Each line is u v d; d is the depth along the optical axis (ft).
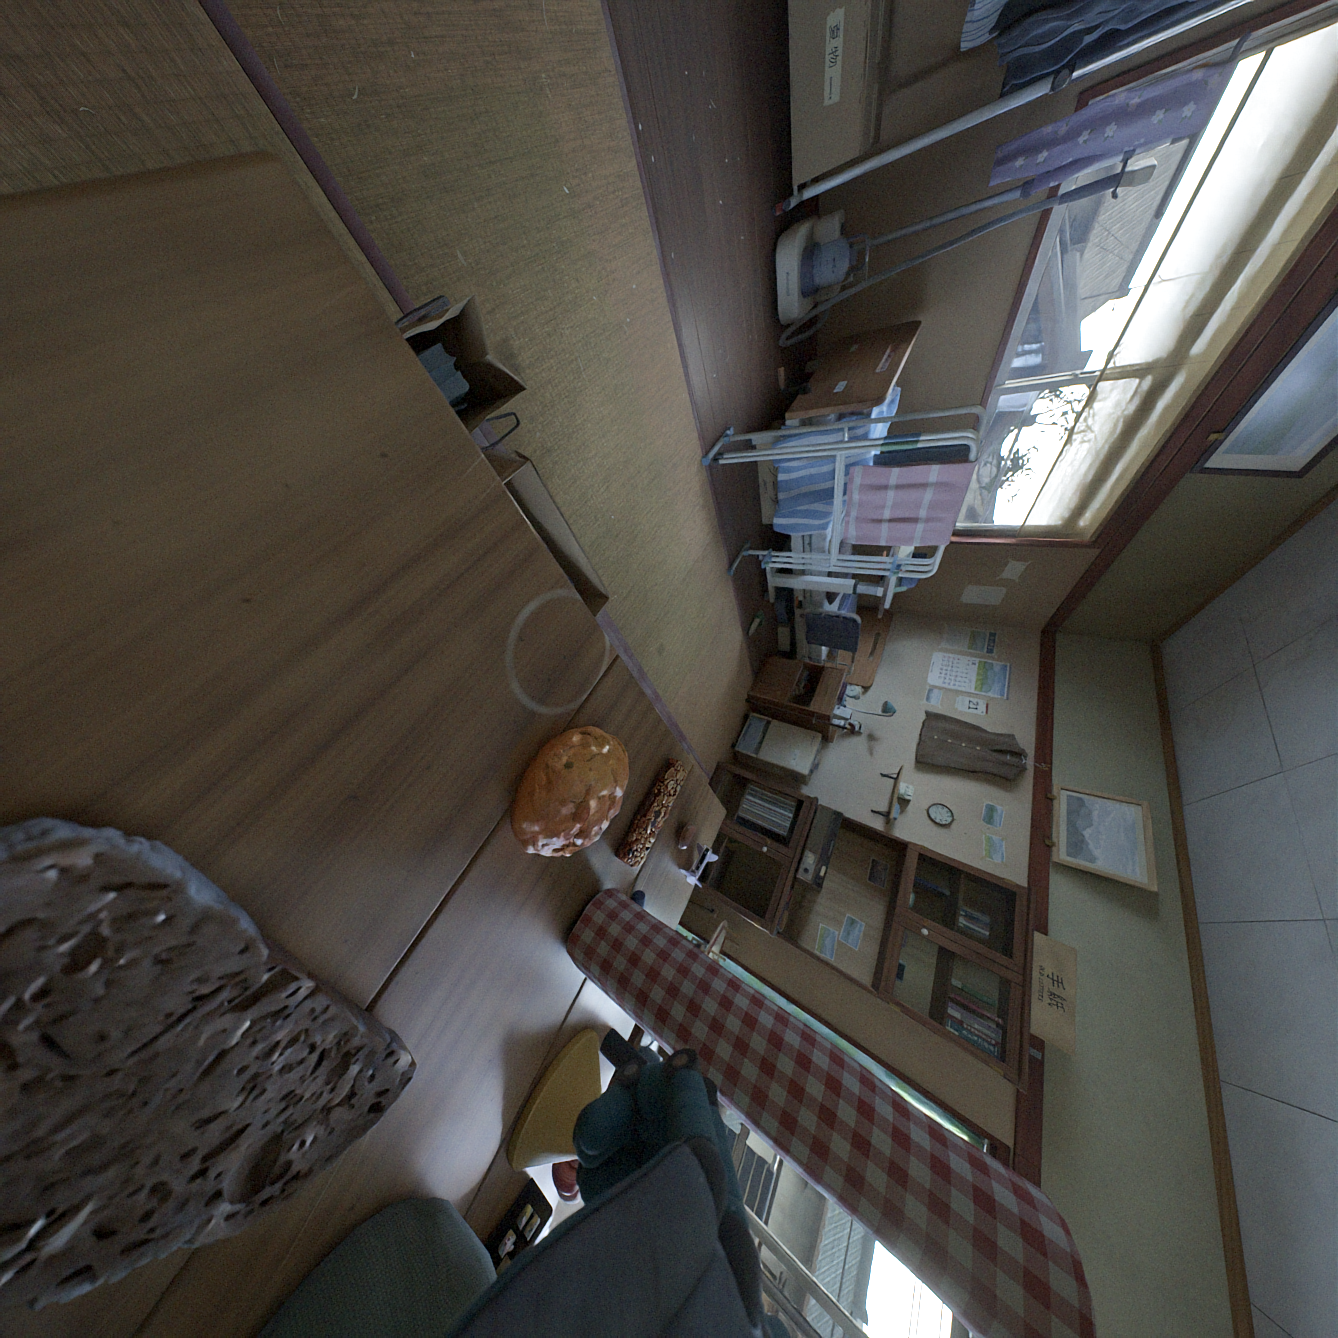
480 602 0.501
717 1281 0.272
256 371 0.297
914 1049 5.623
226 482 0.298
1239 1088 4.444
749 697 8.807
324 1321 0.480
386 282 1.889
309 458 0.334
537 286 2.525
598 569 3.654
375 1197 0.592
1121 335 5.051
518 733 0.609
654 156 3.053
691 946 0.828
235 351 0.287
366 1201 0.579
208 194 0.261
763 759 8.113
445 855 0.549
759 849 6.759
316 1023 0.415
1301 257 4.058
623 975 0.768
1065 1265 0.458
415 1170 0.650
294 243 0.298
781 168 4.666
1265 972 4.512
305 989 0.401
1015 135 4.259
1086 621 8.257
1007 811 7.019
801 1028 0.685
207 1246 0.415
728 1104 0.654
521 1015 0.802
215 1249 0.422
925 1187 0.519
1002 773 7.223
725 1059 0.650
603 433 3.304
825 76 3.800
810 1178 0.574
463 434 0.434
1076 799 6.692
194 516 0.289
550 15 2.211
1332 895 4.115
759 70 3.881
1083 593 7.760
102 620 0.266
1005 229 4.778
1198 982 5.146
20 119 1.129
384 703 0.432
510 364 2.497
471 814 0.570
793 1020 0.702
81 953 0.274
